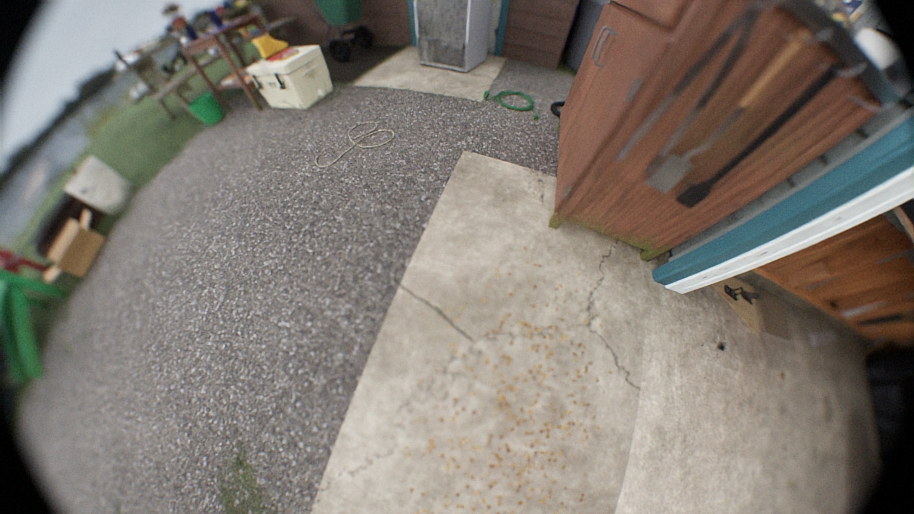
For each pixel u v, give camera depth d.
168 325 0.600
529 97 1.364
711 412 0.529
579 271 0.804
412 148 1.076
